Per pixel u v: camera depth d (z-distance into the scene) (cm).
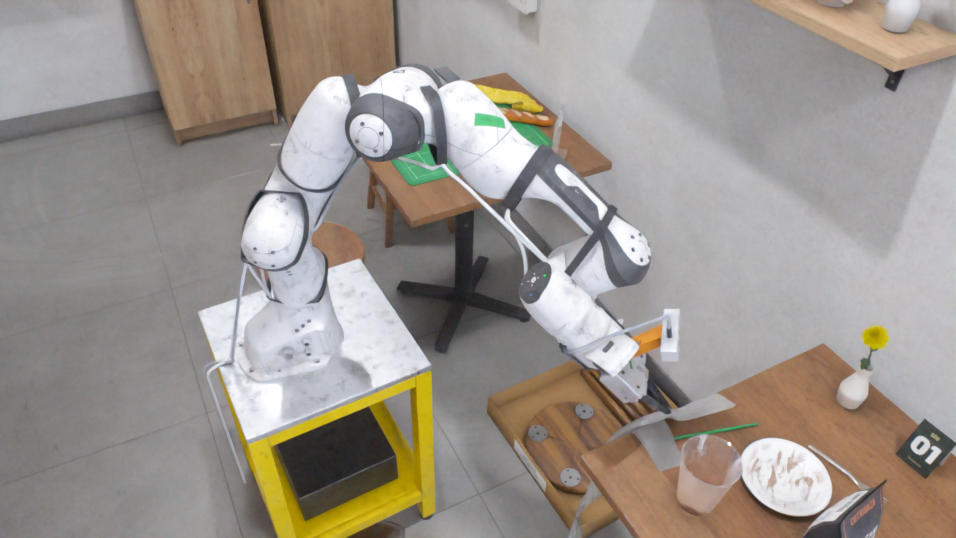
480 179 108.3
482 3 249.4
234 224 278.3
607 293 230.7
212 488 191.9
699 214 179.1
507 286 255.5
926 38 109.5
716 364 190.5
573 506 190.3
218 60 303.2
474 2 254.5
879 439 127.5
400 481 178.3
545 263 110.3
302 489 164.7
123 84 329.3
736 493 118.6
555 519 187.8
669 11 167.5
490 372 225.2
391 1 318.5
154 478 193.7
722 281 178.7
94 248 265.4
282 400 139.6
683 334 200.0
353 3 310.8
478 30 258.1
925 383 134.7
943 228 122.7
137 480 193.0
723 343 185.4
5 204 284.4
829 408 132.5
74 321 237.0
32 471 194.1
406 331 154.5
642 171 195.1
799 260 154.1
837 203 140.9
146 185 296.5
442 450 203.0
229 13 293.6
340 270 168.8
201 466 196.9
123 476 193.8
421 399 152.9
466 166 107.7
